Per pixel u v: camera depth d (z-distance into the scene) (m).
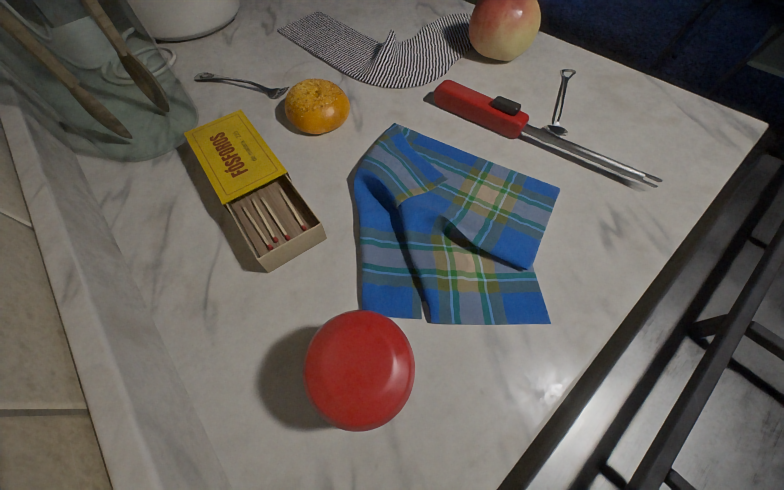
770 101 1.627
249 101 0.370
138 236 0.273
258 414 0.197
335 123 0.323
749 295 0.221
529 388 0.199
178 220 0.281
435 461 0.181
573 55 0.395
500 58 0.379
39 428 0.127
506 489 0.217
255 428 0.193
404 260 0.248
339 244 0.261
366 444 0.187
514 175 0.292
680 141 0.309
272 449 0.187
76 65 0.390
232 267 0.253
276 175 0.265
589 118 0.332
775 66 1.057
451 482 0.176
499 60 0.396
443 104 0.342
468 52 0.408
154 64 0.422
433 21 0.455
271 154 0.279
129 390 0.157
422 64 0.392
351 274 0.246
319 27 0.453
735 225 0.295
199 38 0.456
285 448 0.187
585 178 0.288
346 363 0.154
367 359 0.154
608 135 0.317
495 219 0.267
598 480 0.200
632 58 1.879
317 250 0.259
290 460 0.184
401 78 0.378
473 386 0.201
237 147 0.285
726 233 0.291
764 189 0.316
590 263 0.243
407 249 0.246
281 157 0.318
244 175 0.266
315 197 0.289
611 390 0.227
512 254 0.237
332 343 0.159
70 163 0.299
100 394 0.152
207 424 0.195
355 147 0.322
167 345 0.222
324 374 0.152
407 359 0.157
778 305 0.254
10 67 0.337
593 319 0.220
